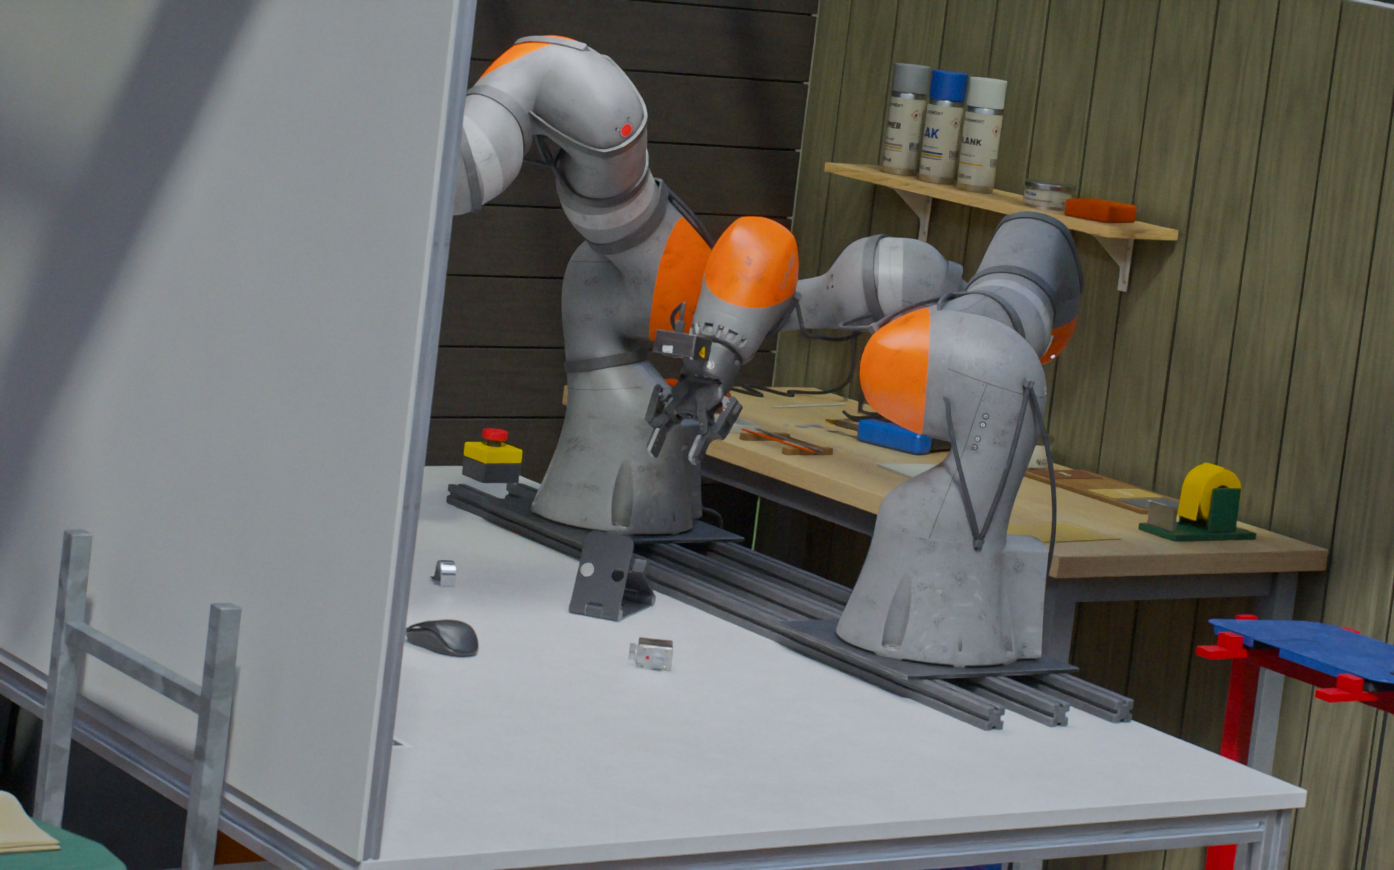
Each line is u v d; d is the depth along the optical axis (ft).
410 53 11.795
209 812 12.394
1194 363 20.320
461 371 22.061
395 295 11.818
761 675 15.216
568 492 17.386
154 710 13.107
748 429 20.916
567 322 17.507
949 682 15.437
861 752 14.108
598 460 17.356
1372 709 19.149
